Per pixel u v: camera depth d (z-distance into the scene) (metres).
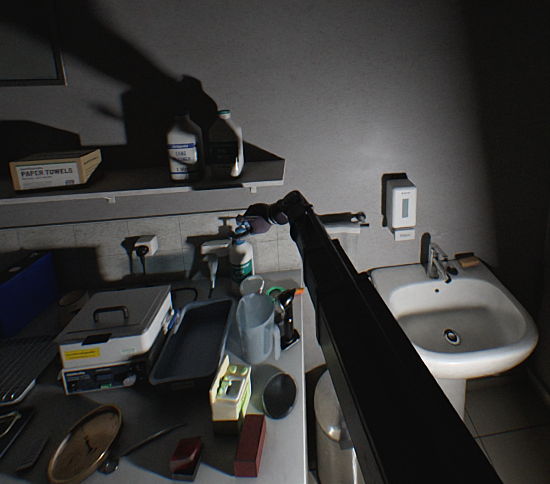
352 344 0.325
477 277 1.148
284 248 1.135
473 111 1.156
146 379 0.732
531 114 1.192
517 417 1.289
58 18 0.915
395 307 1.085
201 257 1.097
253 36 1.000
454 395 1.051
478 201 1.229
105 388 0.722
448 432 0.246
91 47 0.940
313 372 1.264
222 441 0.627
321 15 1.018
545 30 1.139
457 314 1.118
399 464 0.227
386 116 1.112
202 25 0.973
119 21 0.939
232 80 1.015
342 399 0.316
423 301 1.131
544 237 1.305
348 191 1.143
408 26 1.065
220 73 1.006
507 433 1.235
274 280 1.093
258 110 1.044
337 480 1.018
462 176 1.199
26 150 0.966
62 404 0.702
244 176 0.926
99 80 0.960
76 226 1.017
